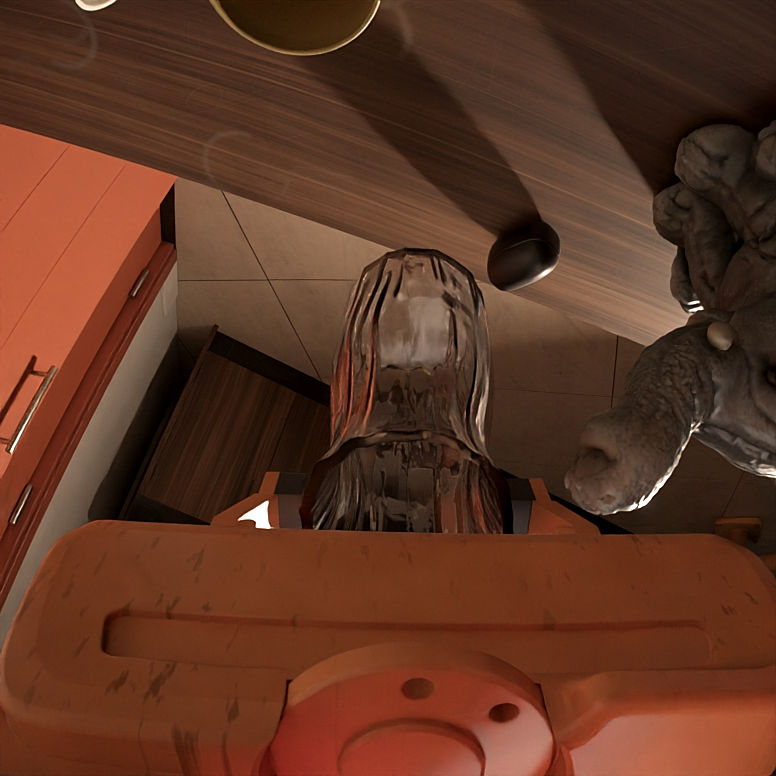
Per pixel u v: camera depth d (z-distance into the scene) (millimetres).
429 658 120
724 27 322
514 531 219
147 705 122
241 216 2041
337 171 491
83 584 154
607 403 2441
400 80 411
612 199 451
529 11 349
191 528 178
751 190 350
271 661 138
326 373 2737
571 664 139
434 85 408
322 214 535
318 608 151
